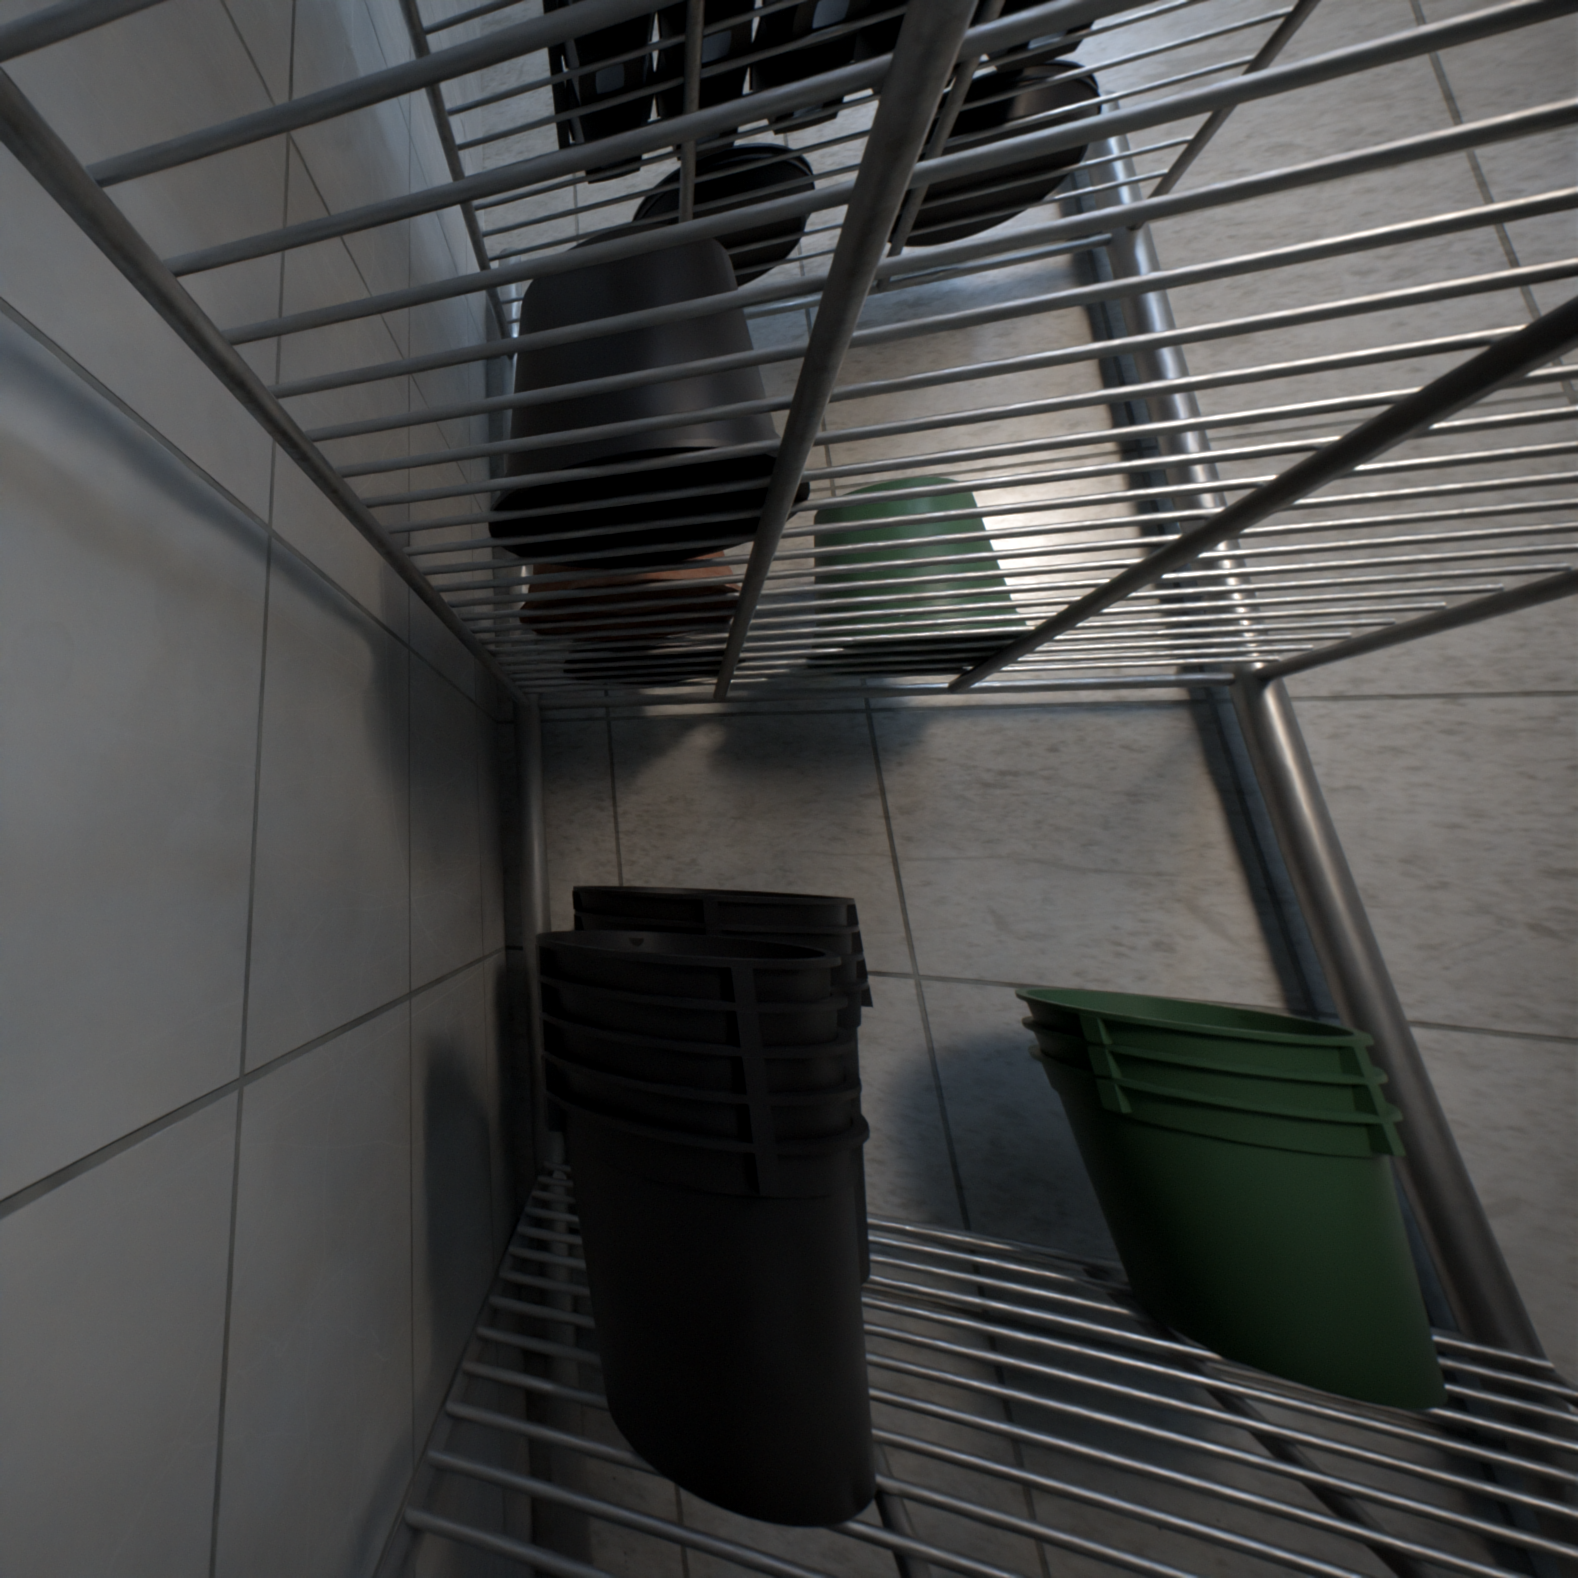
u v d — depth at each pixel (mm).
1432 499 607
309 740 353
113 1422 209
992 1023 605
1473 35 156
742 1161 316
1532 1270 510
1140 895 598
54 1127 195
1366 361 246
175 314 210
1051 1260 524
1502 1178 521
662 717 733
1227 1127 430
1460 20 156
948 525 557
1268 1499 339
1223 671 594
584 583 453
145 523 249
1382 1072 439
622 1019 345
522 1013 709
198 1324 245
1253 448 297
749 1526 585
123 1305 215
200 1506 241
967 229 689
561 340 234
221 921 273
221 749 281
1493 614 430
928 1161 598
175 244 280
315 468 291
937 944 627
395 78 159
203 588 278
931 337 743
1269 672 564
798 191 657
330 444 408
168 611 257
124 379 245
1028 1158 582
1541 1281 509
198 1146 251
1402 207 659
